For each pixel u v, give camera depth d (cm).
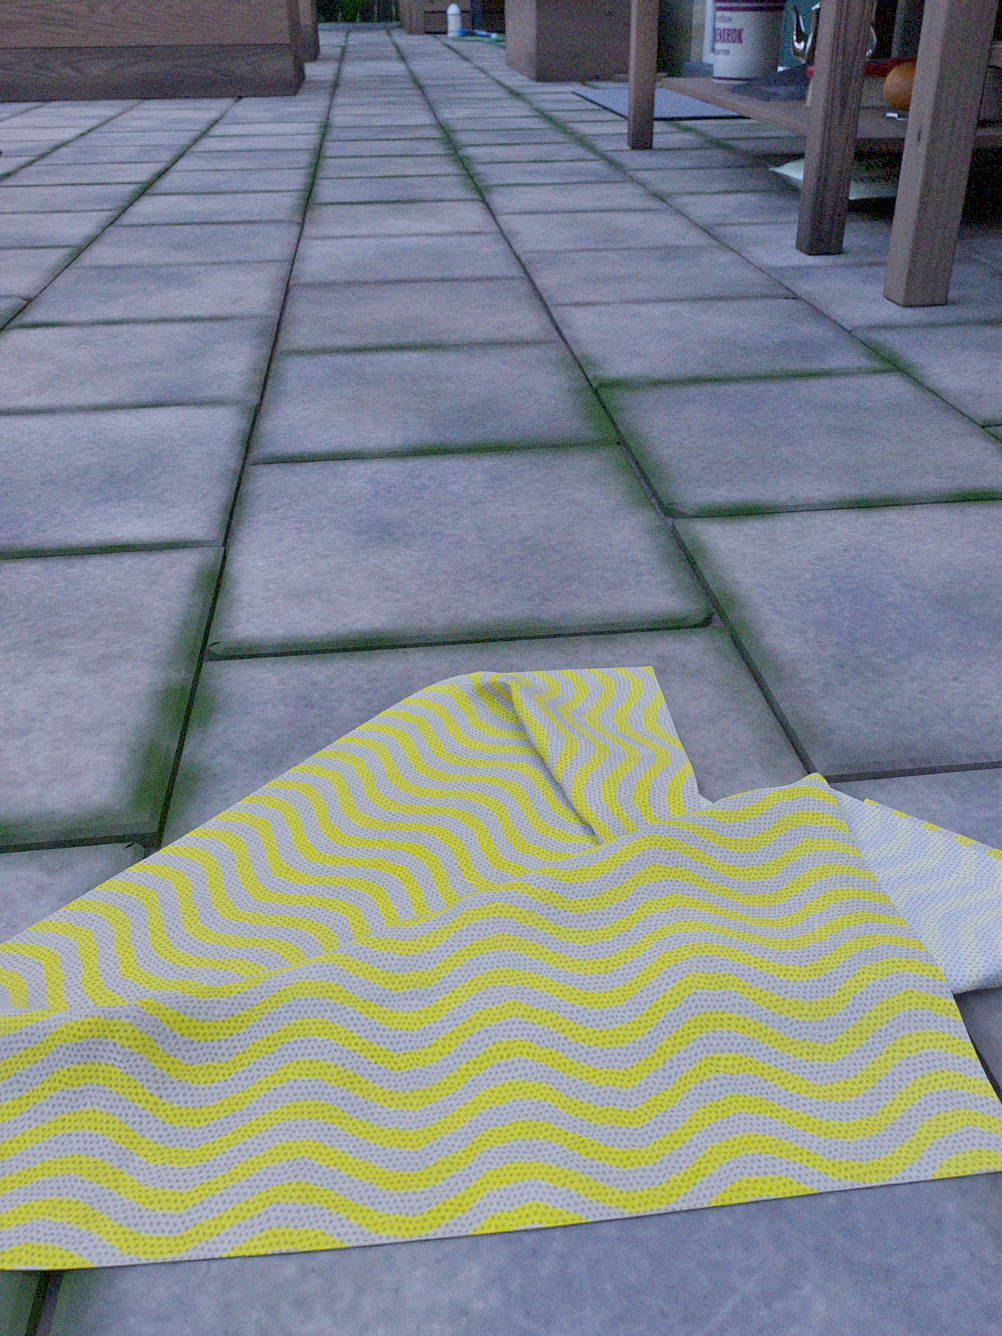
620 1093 37.6
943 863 47.4
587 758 52.0
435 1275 32.6
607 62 417.9
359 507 80.7
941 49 115.0
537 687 59.1
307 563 72.9
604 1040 39.1
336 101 359.1
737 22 222.4
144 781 53.0
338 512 80.0
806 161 149.8
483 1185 34.9
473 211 184.5
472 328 121.8
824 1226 33.8
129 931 44.4
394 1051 38.9
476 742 55.3
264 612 67.2
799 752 56.1
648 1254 33.1
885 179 174.6
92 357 113.6
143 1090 37.4
